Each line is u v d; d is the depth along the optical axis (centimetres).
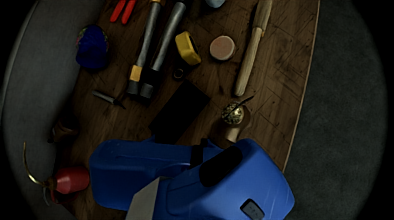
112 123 51.2
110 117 51.8
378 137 91.1
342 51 105.6
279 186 10.8
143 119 47.5
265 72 38.0
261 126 36.7
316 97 108.6
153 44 49.9
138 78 45.8
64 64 55.3
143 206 10.2
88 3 56.4
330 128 103.2
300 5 36.9
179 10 44.4
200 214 9.2
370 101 95.8
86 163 53.1
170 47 47.7
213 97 41.3
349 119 99.6
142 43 46.4
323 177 100.7
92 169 15.1
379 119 92.1
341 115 101.7
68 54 55.6
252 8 41.0
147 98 48.0
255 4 40.8
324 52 109.9
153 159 18.7
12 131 43.8
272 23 38.8
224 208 9.6
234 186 9.7
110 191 15.5
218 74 41.7
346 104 101.4
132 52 52.3
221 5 44.0
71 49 56.1
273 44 38.1
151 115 46.7
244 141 11.3
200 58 43.5
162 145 21.6
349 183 94.4
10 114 42.4
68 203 54.2
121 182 15.3
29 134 49.3
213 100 41.2
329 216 95.5
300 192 104.2
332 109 104.2
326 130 103.9
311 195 101.6
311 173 103.6
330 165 100.2
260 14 35.6
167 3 50.4
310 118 108.3
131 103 49.7
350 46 103.9
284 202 11.1
